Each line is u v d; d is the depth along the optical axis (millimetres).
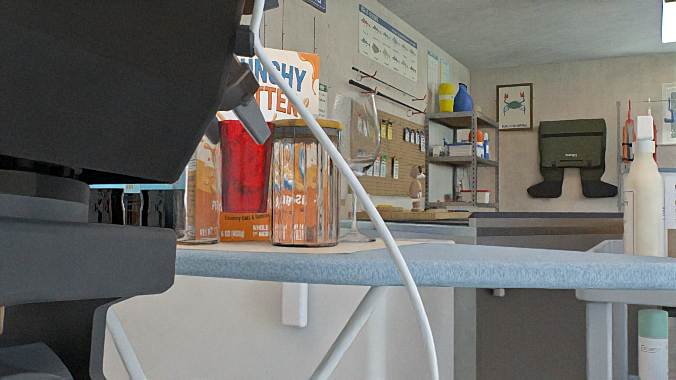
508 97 6872
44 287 230
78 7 198
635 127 1059
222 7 257
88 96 214
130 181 280
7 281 217
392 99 4804
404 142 5152
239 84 657
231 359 1368
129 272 268
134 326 1491
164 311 1453
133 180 279
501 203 6881
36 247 228
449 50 6195
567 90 6621
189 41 244
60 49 196
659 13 4970
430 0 4702
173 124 253
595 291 972
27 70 191
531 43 5907
